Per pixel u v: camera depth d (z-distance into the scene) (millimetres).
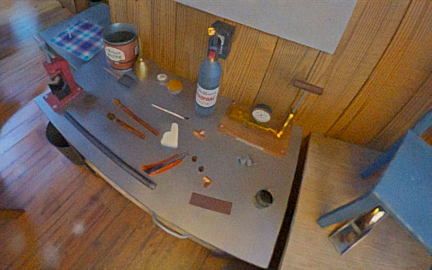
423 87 429
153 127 654
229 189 484
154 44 903
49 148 1105
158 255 676
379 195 243
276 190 480
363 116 559
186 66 858
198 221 395
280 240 769
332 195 446
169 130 652
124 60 848
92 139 549
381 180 270
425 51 405
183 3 696
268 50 648
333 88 583
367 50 494
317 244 322
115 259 614
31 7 2710
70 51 1025
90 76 811
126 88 791
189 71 861
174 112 724
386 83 490
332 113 614
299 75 626
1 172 817
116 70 866
